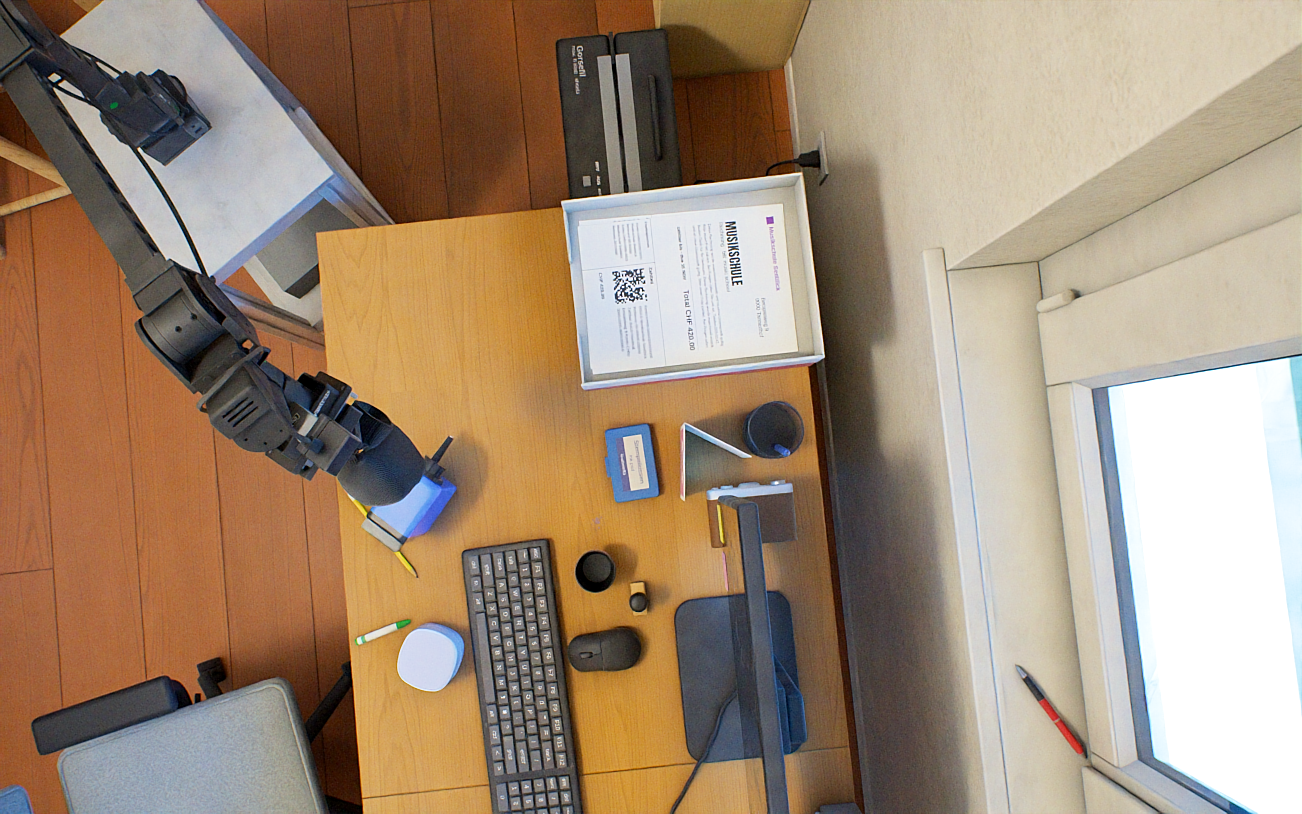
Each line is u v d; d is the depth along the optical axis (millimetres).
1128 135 857
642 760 1615
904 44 1467
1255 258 873
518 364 1650
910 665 1798
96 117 1660
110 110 1441
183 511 2374
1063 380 1290
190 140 1648
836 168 2000
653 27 2438
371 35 2437
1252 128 822
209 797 1879
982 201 1216
